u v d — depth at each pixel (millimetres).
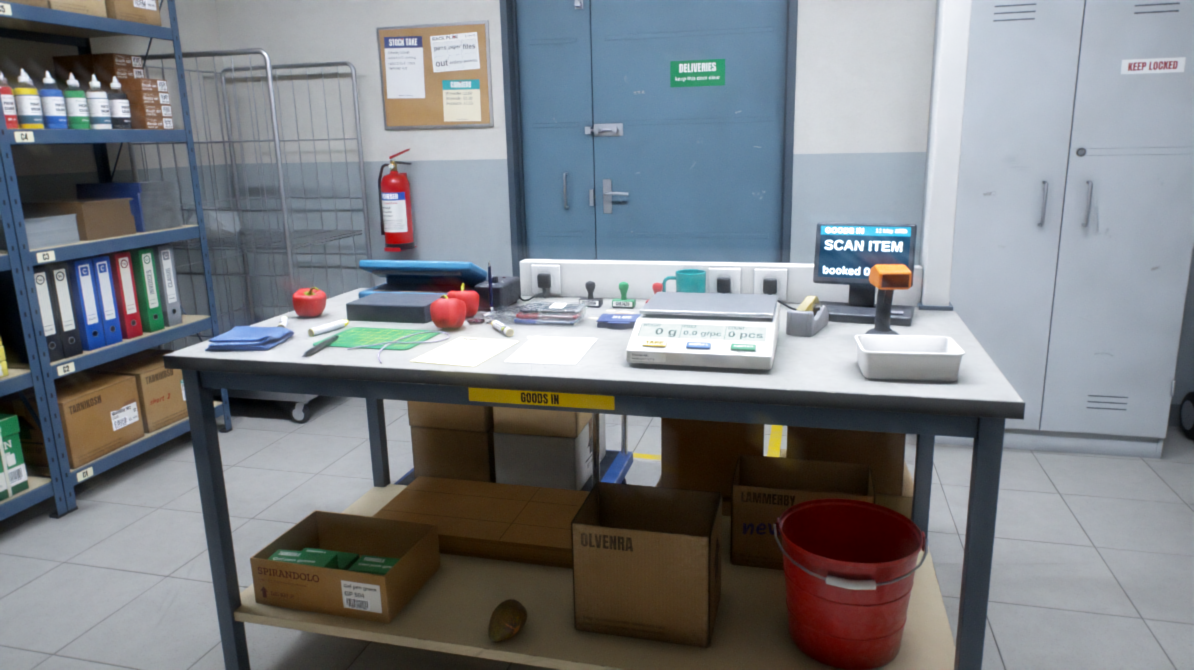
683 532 1934
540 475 2635
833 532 1848
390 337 1853
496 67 3979
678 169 3962
